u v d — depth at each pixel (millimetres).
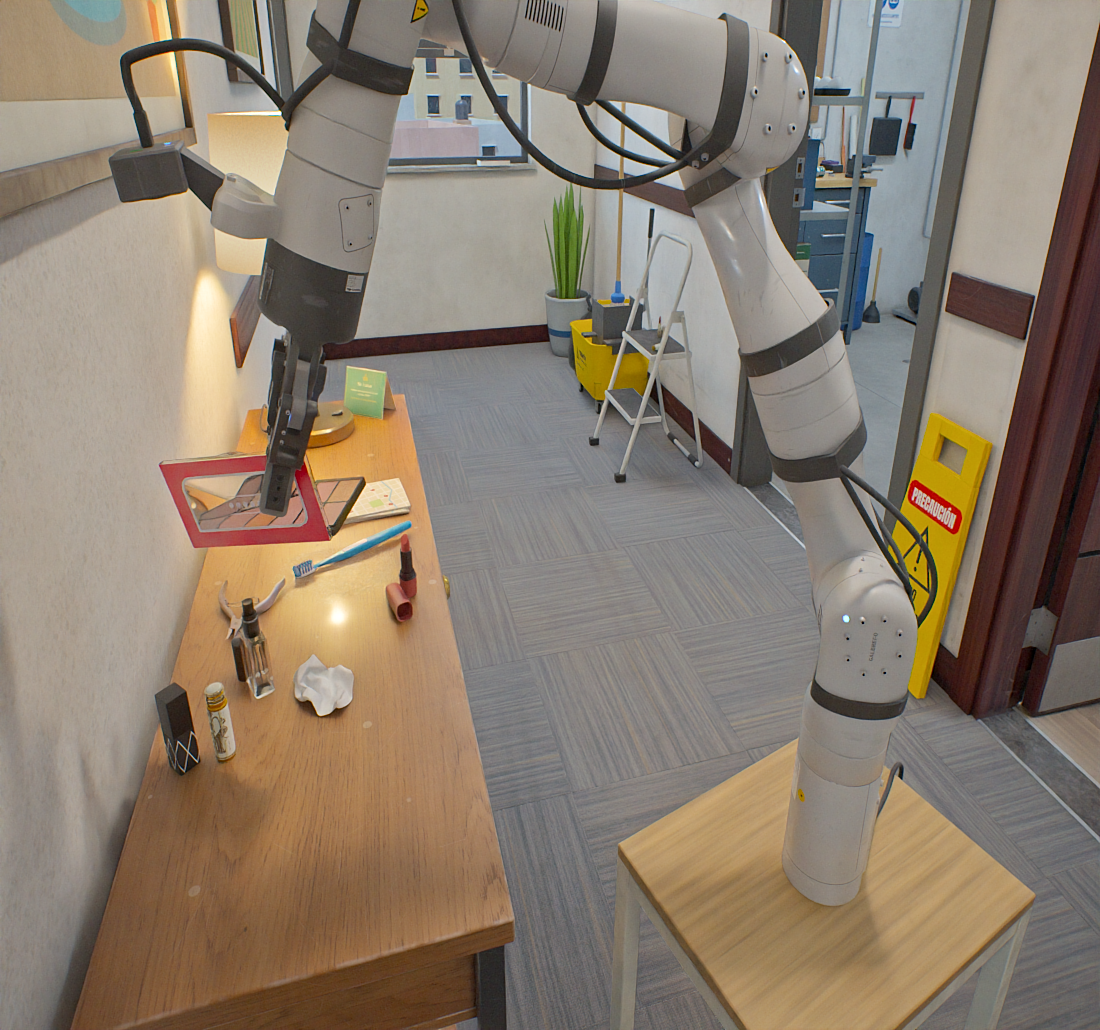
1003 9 1803
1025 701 2101
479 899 628
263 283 526
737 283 671
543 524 3007
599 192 4847
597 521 3030
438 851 668
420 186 4623
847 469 674
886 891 851
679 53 547
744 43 567
